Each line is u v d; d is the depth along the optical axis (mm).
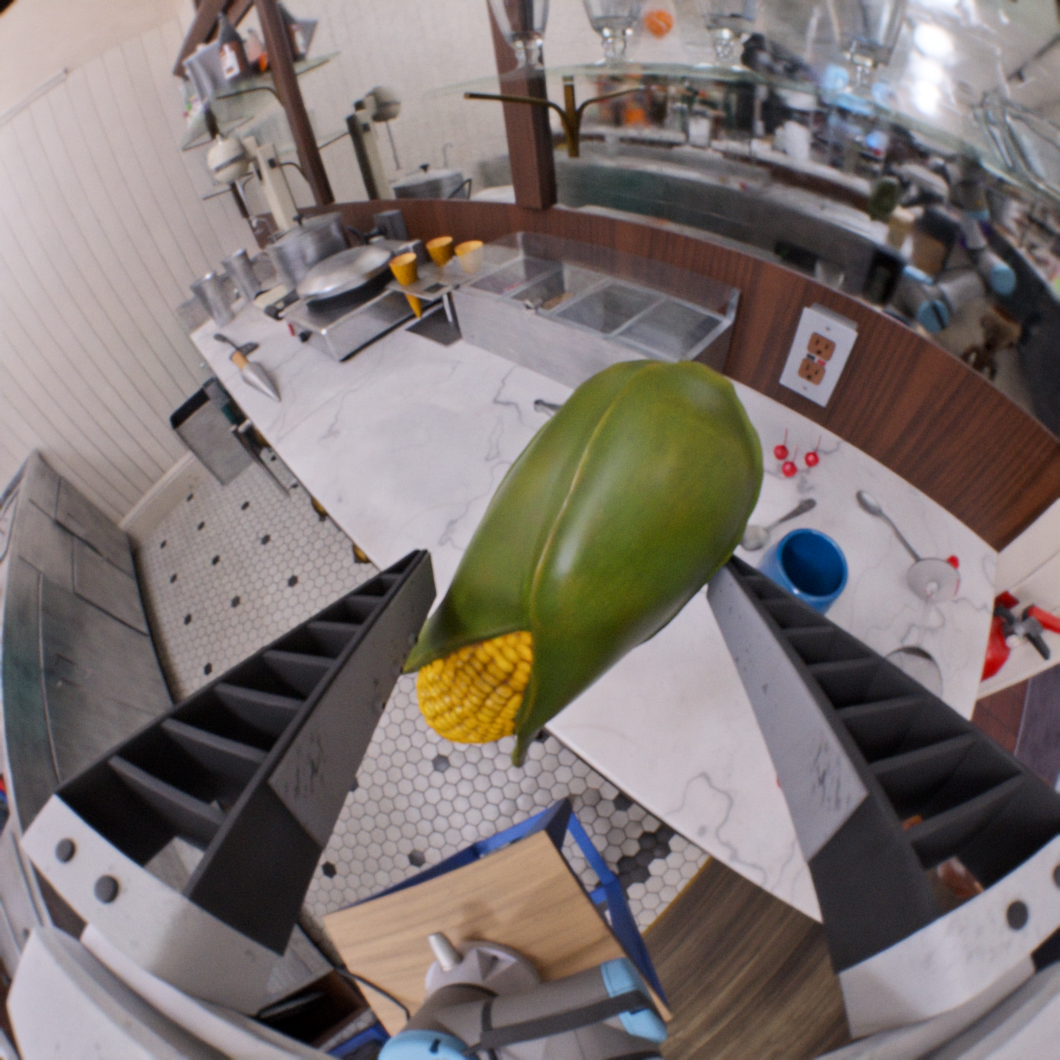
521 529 94
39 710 512
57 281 779
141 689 1035
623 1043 140
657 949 788
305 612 1469
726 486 84
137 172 792
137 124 620
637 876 924
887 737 54
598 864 856
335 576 1542
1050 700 720
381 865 982
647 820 1011
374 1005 272
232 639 1428
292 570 1577
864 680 63
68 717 602
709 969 722
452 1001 212
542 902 352
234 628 1455
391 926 338
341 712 66
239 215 1334
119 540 1544
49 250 660
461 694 110
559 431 93
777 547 323
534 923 339
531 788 1096
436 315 748
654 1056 129
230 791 55
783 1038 503
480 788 1106
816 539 329
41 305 766
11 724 383
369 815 1071
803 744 57
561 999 185
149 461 1651
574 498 85
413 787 1117
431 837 1030
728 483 84
